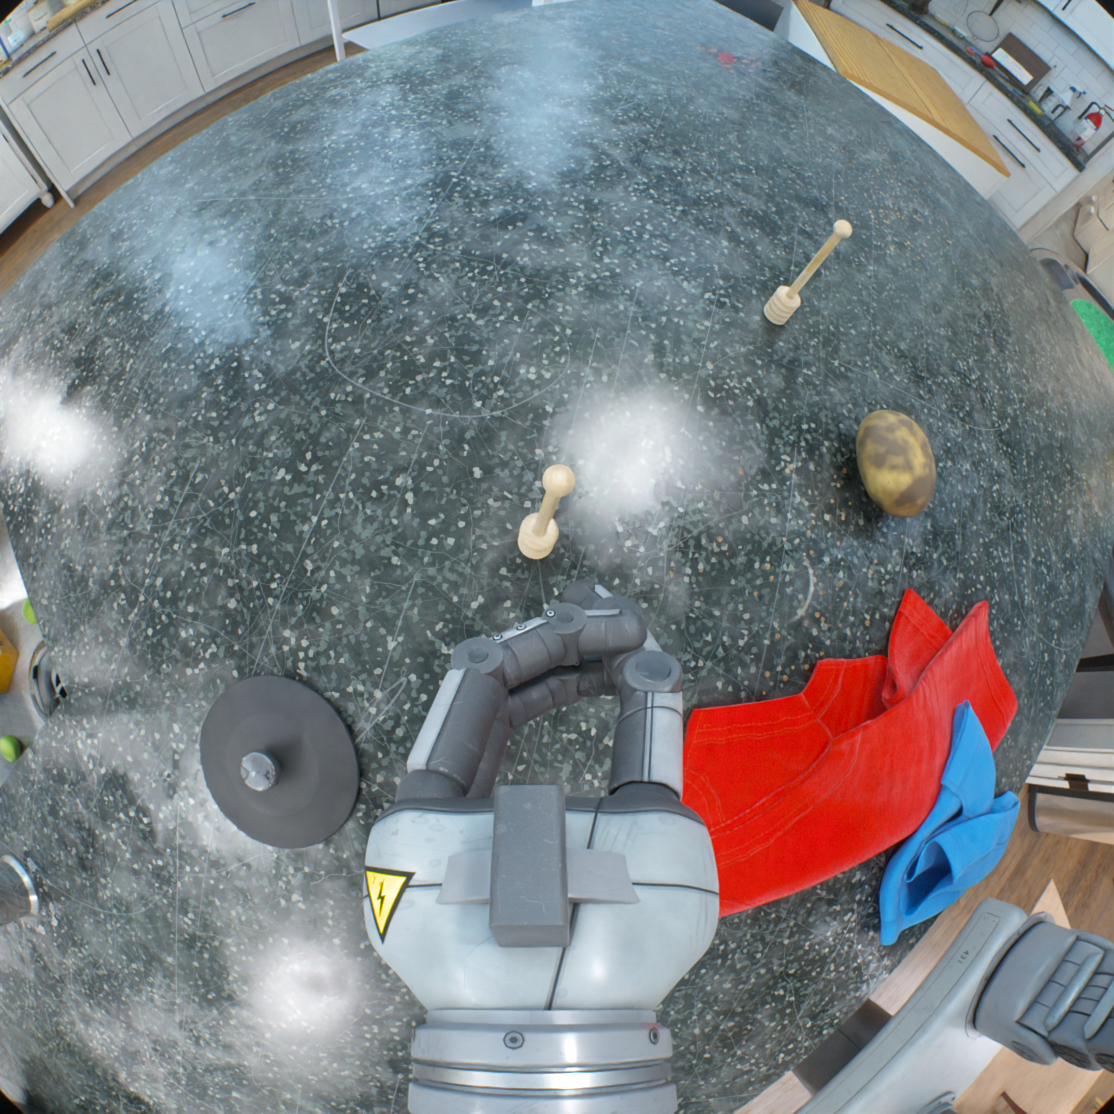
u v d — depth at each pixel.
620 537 0.306
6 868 0.183
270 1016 0.216
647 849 0.108
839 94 0.484
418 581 0.287
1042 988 0.245
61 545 0.258
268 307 0.310
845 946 0.268
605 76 0.410
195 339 0.299
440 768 0.131
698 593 0.305
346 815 0.251
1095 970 0.202
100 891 0.214
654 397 0.327
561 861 0.086
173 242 0.313
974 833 0.260
